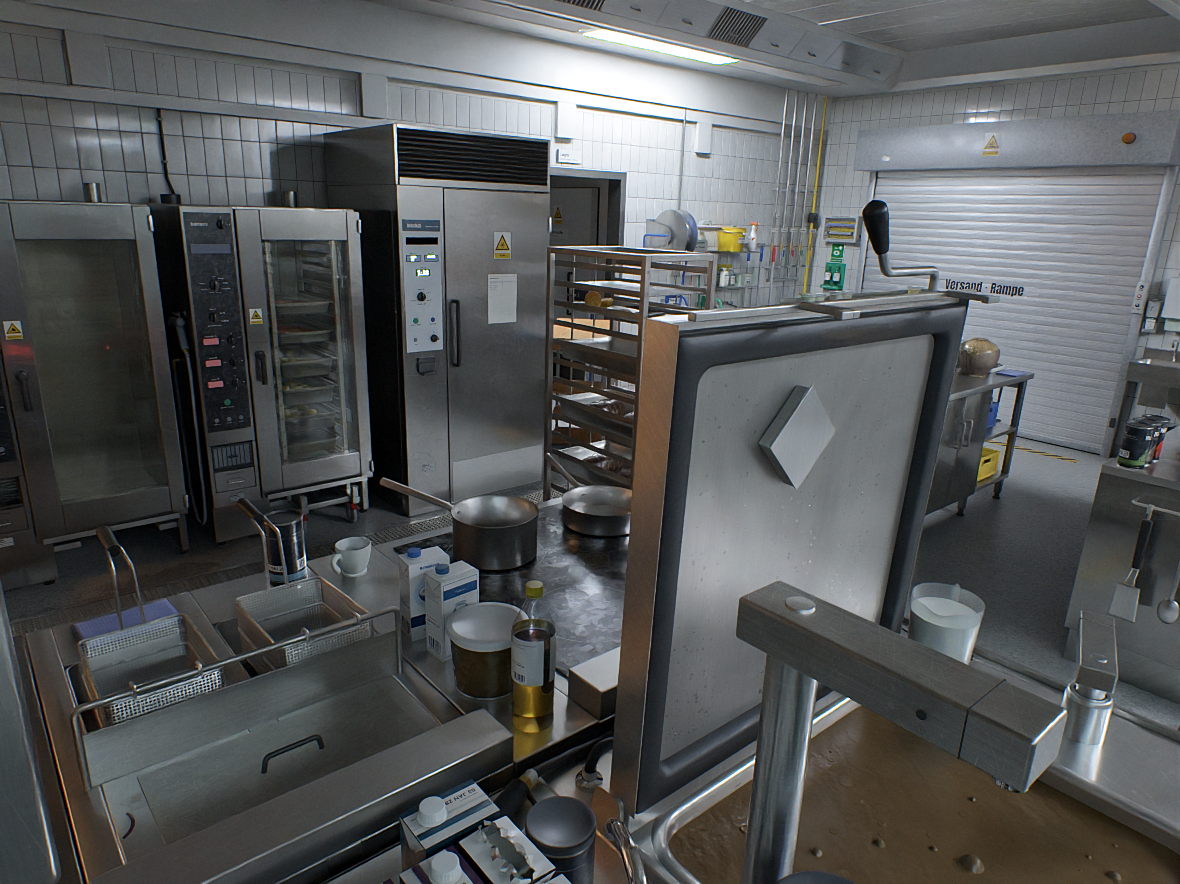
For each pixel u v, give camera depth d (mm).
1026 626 3663
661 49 5796
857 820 1283
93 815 1199
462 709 1481
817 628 636
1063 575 4213
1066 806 1329
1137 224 6015
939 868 1193
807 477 1241
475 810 884
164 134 4266
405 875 796
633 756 1122
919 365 1382
